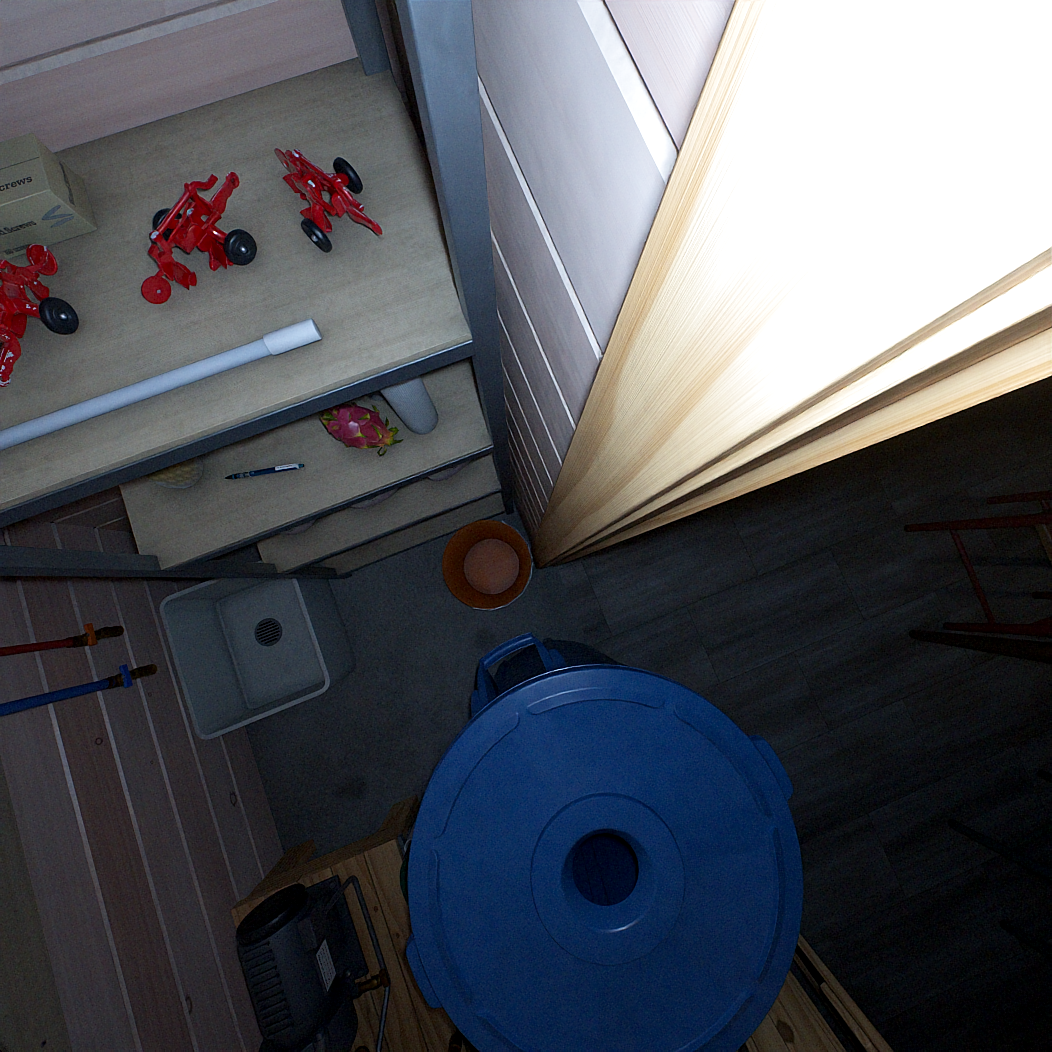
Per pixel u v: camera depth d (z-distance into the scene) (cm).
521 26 19.7
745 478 24.9
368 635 164.5
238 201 46.6
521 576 156.4
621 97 14.9
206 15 42.5
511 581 167.3
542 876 75.4
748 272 10.2
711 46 10.8
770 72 7.9
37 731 97.7
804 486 174.5
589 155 18.3
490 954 75.0
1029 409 180.2
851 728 163.2
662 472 19.3
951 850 158.4
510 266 37.9
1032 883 157.5
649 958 75.4
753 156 8.9
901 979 152.9
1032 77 5.0
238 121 47.8
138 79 44.7
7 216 41.9
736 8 8.1
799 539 171.8
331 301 45.3
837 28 6.7
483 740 79.3
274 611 160.7
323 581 161.1
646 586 168.5
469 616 166.0
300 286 45.5
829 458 18.6
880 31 6.2
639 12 12.6
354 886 124.9
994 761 162.5
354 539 117.1
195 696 137.3
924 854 158.1
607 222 19.0
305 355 44.5
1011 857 139.9
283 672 158.0
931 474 176.0
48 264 44.4
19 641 100.9
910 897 156.2
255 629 159.6
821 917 154.9
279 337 42.6
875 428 16.0
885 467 176.0
